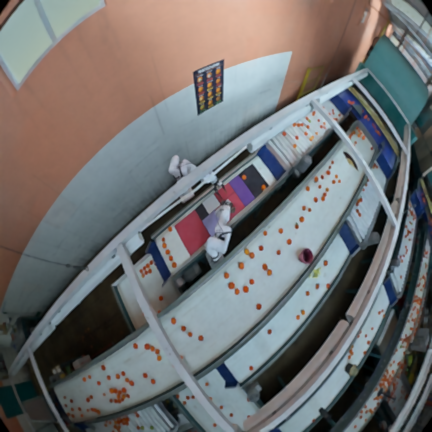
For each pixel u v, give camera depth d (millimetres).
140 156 2126
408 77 861
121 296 2012
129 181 2302
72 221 1849
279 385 2097
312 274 1759
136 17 799
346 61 3613
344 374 1330
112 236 2908
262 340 1576
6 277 941
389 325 1437
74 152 1293
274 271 1517
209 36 1376
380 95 1666
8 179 649
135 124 1701
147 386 1185
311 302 1665
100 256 756
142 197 2812
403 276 1445
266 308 1421
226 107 2557
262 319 1388
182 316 1416
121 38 869
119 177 2094
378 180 1922
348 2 1221
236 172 2148
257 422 538
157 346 1325
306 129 2142
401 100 1240
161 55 1265
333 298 2493
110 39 806
